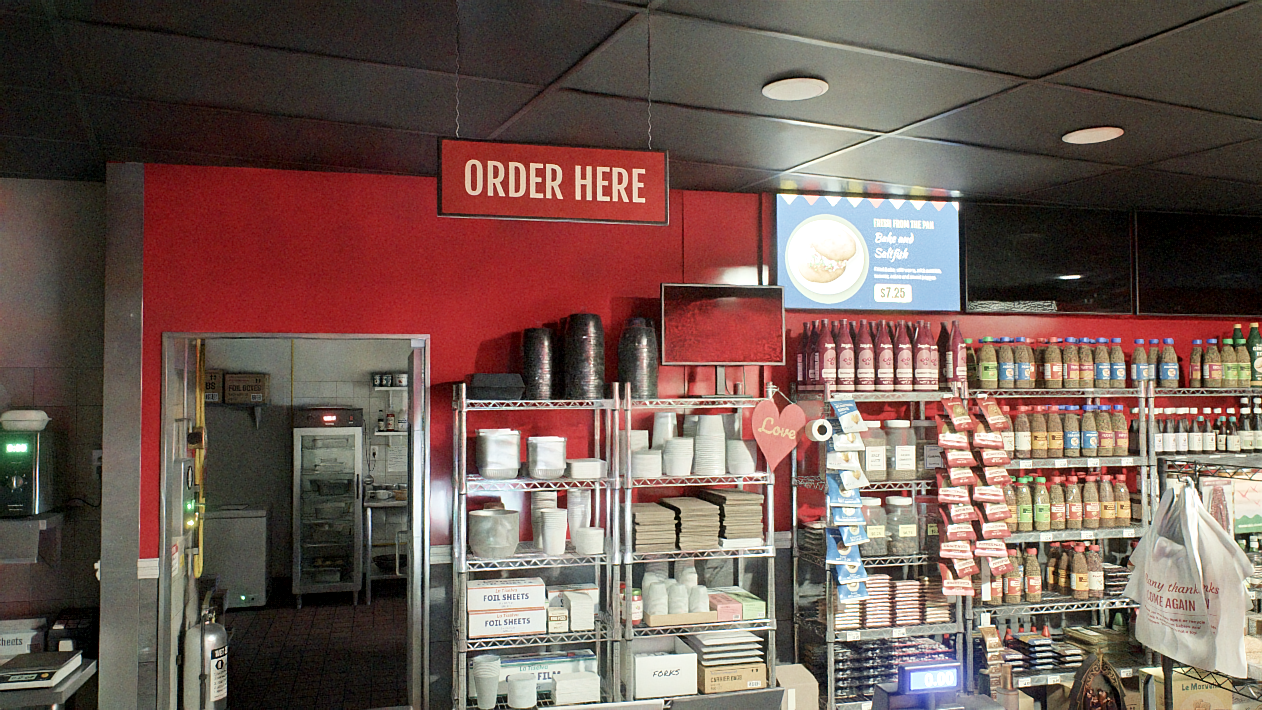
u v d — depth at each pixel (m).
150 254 3.532
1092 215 4.452
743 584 4.017
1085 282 4.429
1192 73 2.602
